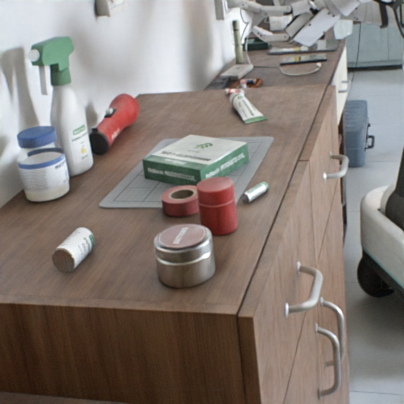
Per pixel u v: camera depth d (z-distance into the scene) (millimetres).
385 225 2093
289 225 953
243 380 774
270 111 1400
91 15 1424
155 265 865
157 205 1030
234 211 919
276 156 1161
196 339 768
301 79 2095
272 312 837
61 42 1143
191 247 791
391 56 5105
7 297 837
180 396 804
